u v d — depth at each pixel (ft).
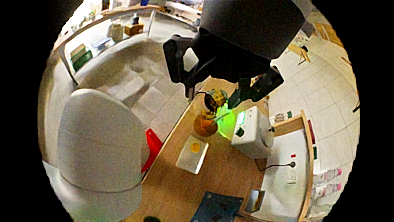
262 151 0.946
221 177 0.979
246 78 0.269
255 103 2.046
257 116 1.059
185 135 0.968
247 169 1.219
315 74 0.982
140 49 4.301
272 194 0.942
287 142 1.347
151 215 0.482
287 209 0.465
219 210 0.763
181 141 0.926
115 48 3.390
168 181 0.721
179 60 0.299
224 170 1.032
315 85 0.999
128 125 0.174
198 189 0.810
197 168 0.881
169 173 0.756
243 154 1.275
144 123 3.330
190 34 7.942
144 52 4.374
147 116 3.476
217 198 0.824
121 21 4.145
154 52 4.729
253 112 1.117
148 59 4.353
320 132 0.690
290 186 0.745
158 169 0.725
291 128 1.295
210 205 0.755
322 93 0.760
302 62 1.521
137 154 0.199
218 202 0.807
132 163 0.168
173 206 0.625
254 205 0.852
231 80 0.326
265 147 0.948
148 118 3.472
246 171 1.196
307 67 1.303
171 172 0.768
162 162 0.767
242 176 1.129
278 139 1.611
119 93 3.099
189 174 0.837
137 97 3.487
